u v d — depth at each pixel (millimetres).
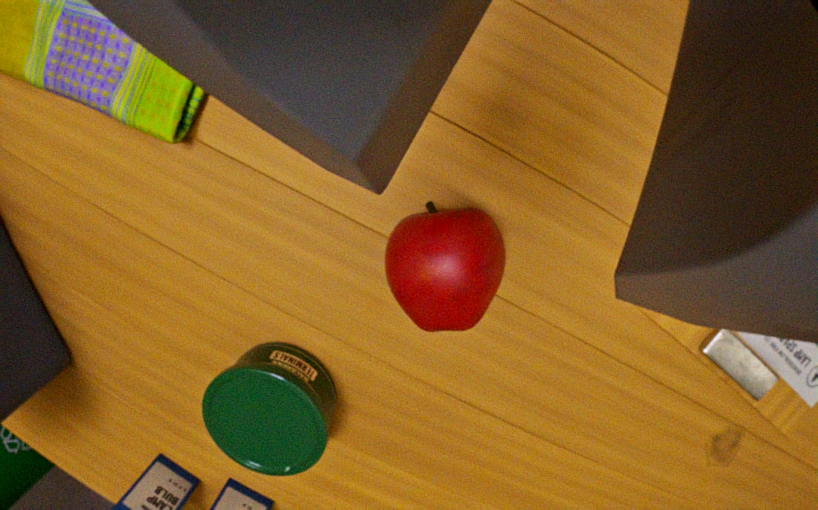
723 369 253
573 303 264
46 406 353
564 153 239
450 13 61
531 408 290
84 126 266
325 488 333
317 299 283
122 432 346
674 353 266
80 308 311
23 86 262
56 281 307
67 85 242
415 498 325
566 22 217
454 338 280
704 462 290
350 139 51
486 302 210
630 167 236
